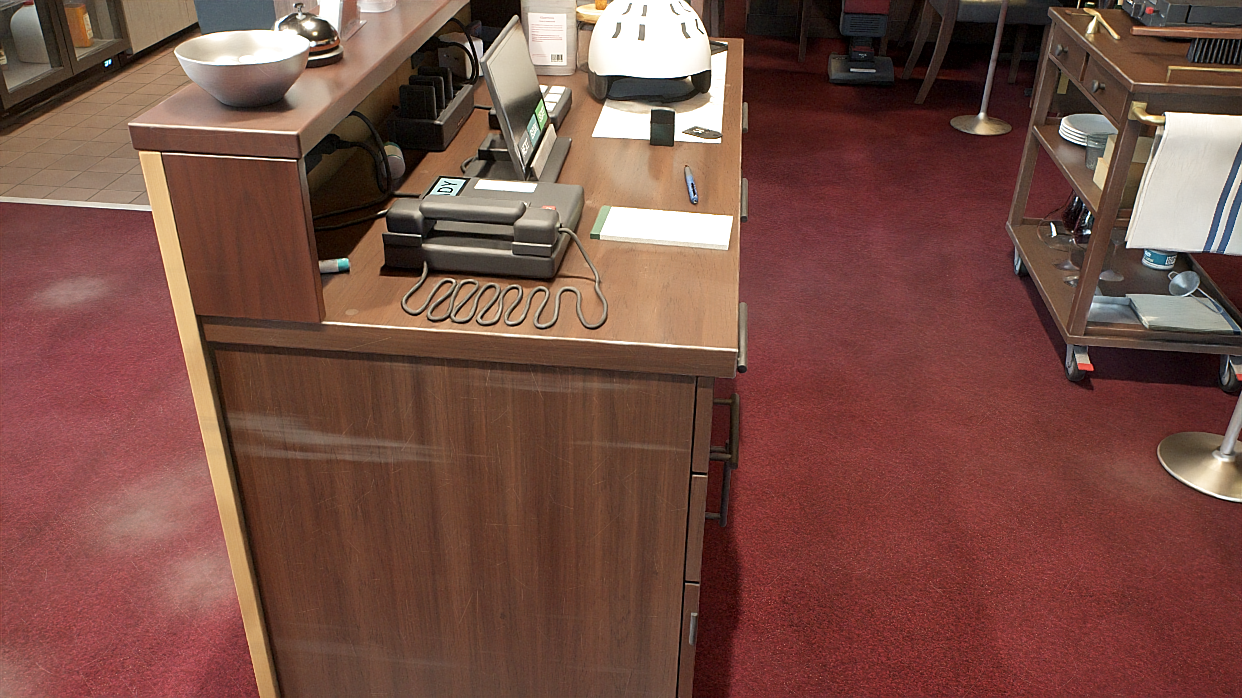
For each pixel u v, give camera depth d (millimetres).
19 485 2325
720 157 1560
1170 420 2637
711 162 1541
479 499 1208
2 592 2039
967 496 2355
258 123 1014
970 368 2836
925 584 2106
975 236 3595
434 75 1618
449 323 1107
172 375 2728
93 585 2060
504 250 1182
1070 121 3053
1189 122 2316
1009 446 2525
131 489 2319
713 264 1243
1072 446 2530
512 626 1305
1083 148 2983
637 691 1340
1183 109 2405
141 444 2465
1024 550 2201
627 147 1590
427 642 1334
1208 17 2639
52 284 3156
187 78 5017
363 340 1110
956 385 2760
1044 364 2862
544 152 1490
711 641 1962
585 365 1097
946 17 4679
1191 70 2354
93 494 2302
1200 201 2392
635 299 1162
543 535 1226
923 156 4277
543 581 1262
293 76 1050
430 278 1197
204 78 1017
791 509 2302
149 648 1922
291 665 1381
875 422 2603
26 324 2944
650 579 1243
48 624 1969
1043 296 2928
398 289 1172
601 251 1268
